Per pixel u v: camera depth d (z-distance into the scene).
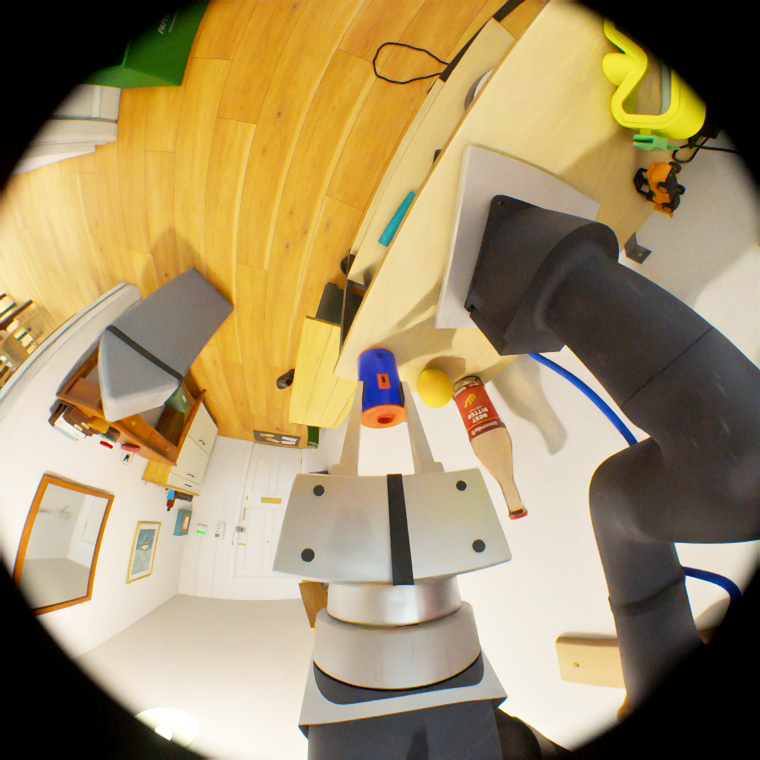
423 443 0.138
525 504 0.244
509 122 0.068
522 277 0.114
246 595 1.217
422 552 0.062
